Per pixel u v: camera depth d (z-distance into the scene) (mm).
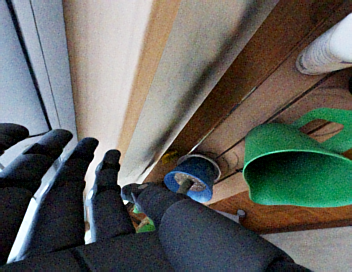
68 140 81
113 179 88
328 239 795
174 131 430
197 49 155
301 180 173
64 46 91
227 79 237
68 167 76
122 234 51
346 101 184
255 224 1191
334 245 755
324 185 148
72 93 120
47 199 56
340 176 138
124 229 53
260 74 212
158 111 204
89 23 75
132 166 343
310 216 897
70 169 76
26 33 74
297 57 180
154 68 88
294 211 935
